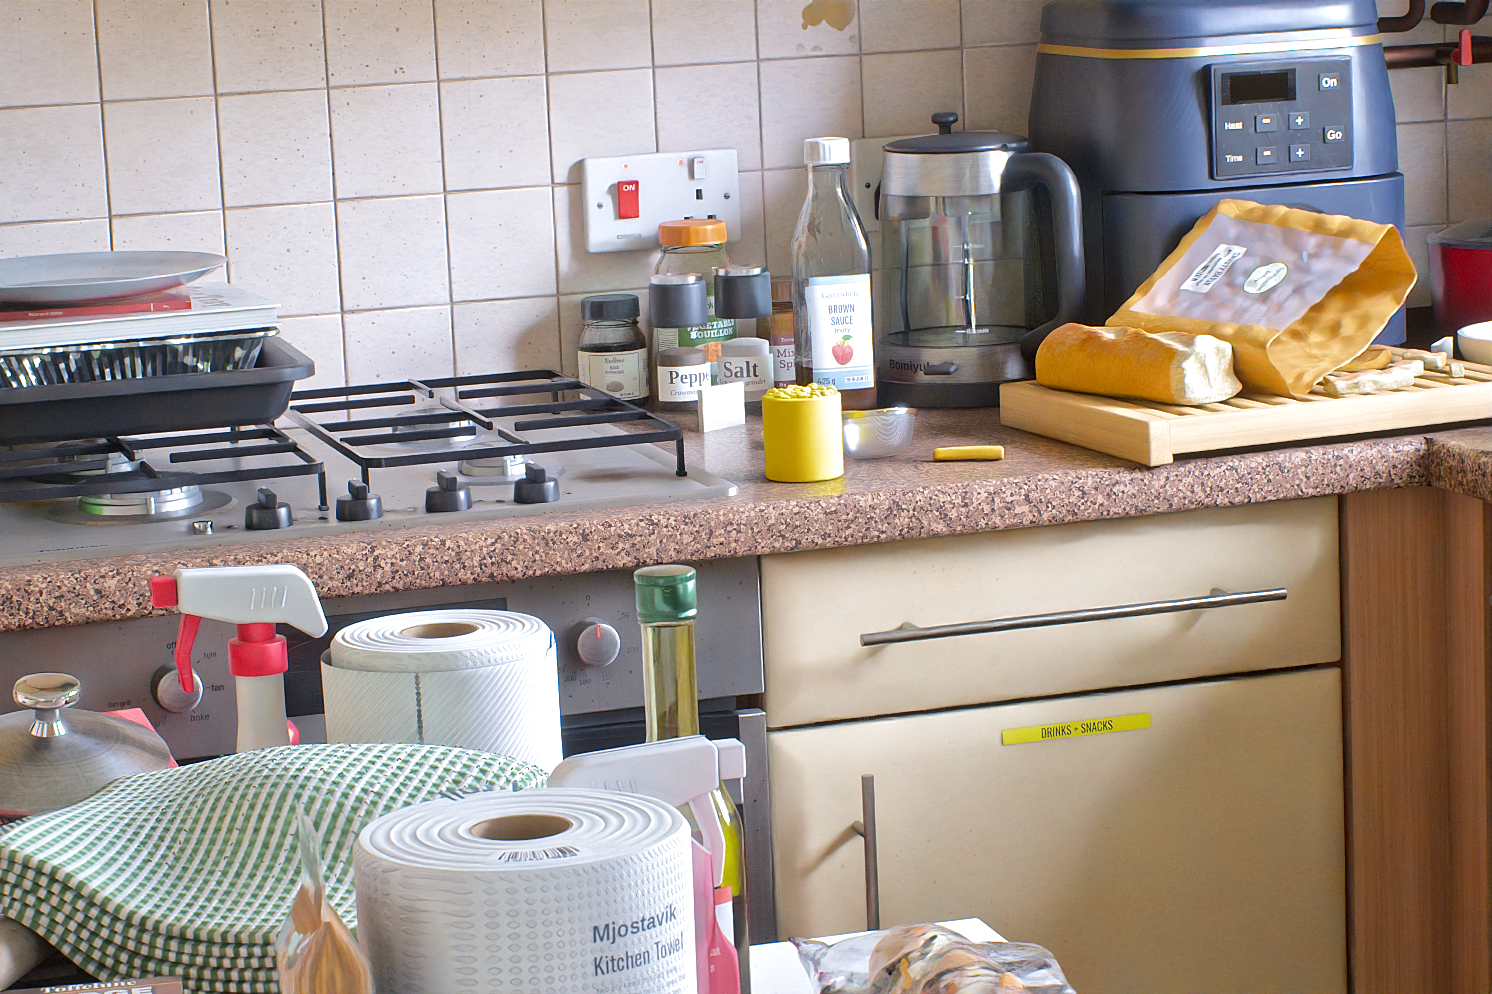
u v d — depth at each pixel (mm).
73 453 3105
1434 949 3212
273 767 1961
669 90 3491
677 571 1956
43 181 3330
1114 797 3100
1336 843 3172
